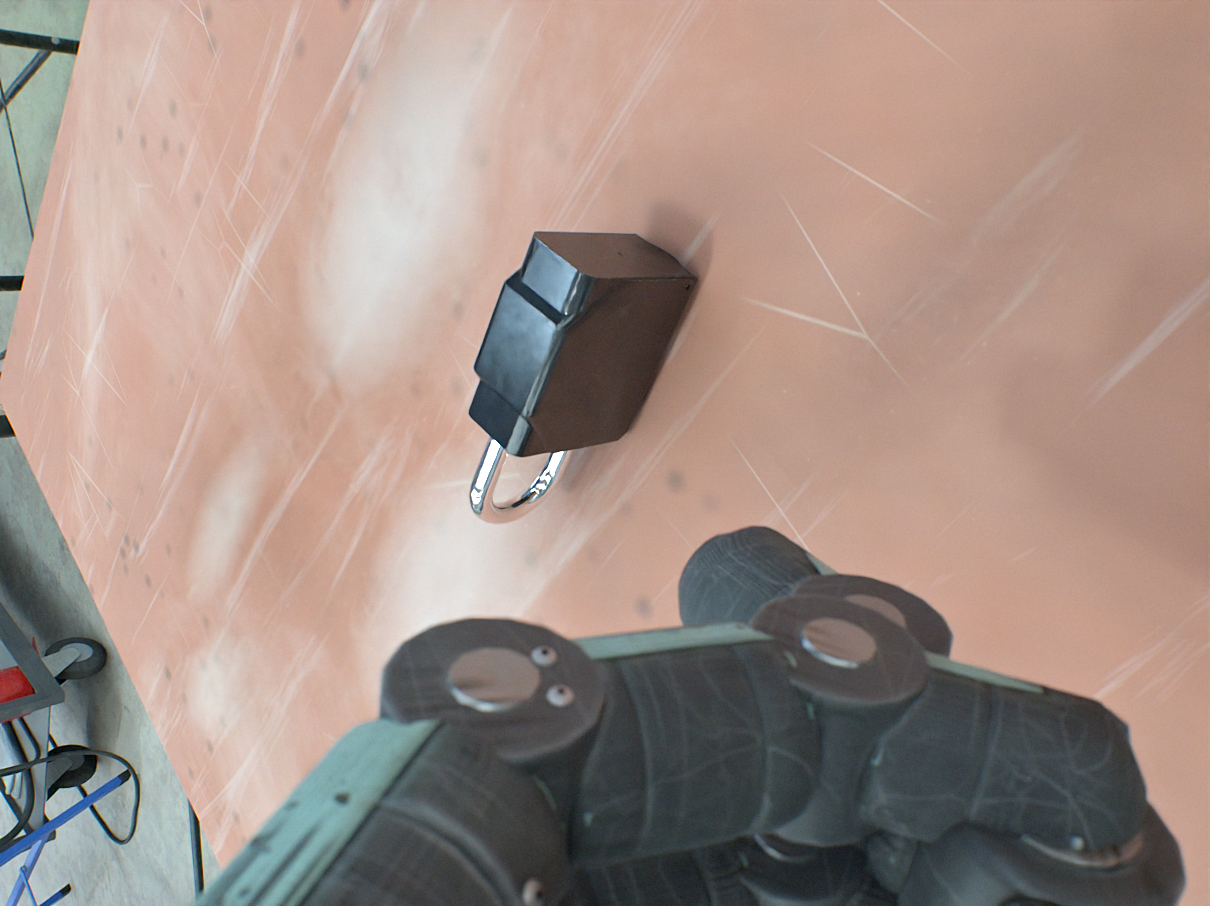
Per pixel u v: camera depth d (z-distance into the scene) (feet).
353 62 1.264
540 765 0.313
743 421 0.956
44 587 10.008
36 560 10.049
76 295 1.903
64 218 1.890
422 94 1.188
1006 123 0.763
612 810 0.333
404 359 1.281
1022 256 0.769
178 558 1.777
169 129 1.587
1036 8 0.738
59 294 1.954
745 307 0.937
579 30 1.020
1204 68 0.675
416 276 1.242
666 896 0.396
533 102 1.075
